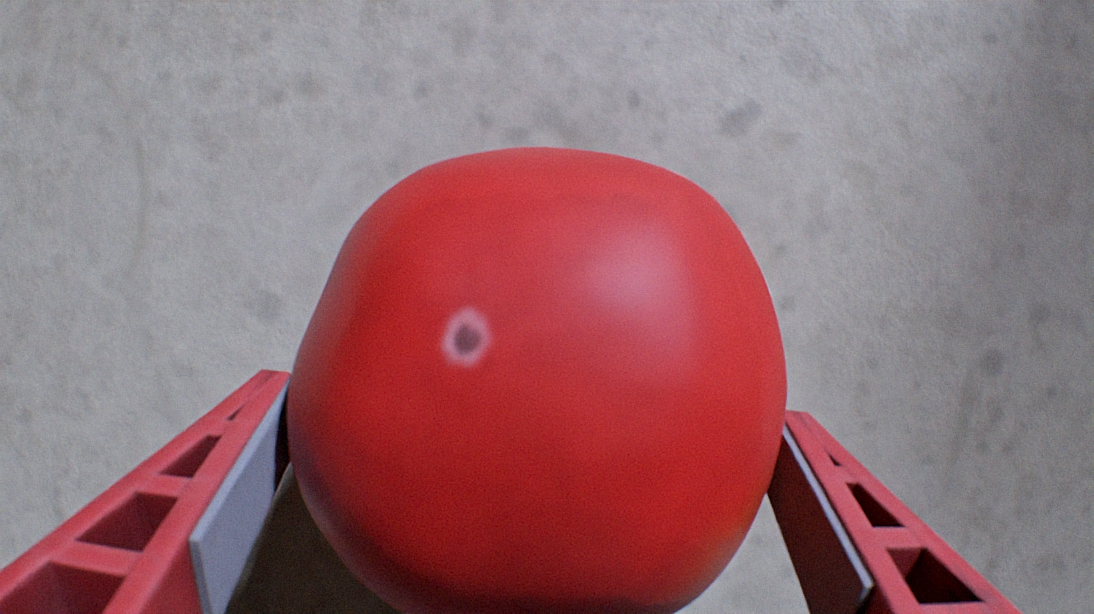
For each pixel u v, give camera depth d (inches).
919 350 5.52
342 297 3.18
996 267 5.49
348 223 5.37
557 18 5.31
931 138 5.42
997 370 5.54
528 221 3.04
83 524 2.55
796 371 5.51
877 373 5.52
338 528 3.15
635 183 3.22
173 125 5.30
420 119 5.34
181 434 3.22
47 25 5.22
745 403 3.03
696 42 5.34
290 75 5.30
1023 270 5.50
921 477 5.58
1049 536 5.65
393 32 5.29
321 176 5.35
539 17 5.31
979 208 5.46
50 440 5.42
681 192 3.28
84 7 5.22
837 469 3.49
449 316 2.91
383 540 3.03
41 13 5.21
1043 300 5.52
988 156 5.44
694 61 5.35
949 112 5.41
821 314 5.49
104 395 5.41
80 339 5.38
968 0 5.36
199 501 2.80
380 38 5.29
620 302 2.88
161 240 5.35
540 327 2.86
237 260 5.37
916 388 5.54
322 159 5.34
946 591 2.80
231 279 5.38
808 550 3.32
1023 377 5.55
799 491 3.51
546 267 2.93
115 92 5.27
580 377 2.83
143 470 2.93
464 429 2.86
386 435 2.91
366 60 5.30
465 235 3.05
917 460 5.57
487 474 2.87
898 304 5.49
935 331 5.51
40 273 5.34
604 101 5.36
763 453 3.17
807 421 3.92
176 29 5.25
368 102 5.32
